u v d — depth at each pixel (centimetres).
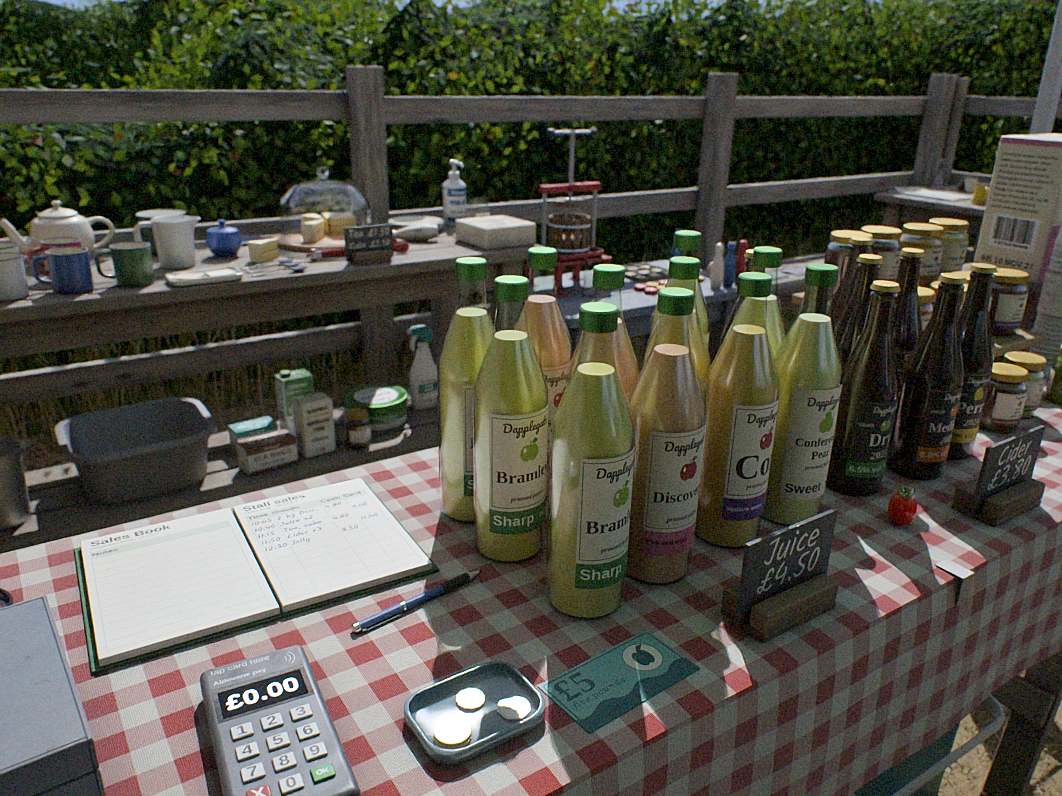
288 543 85.5
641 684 68.4
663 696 67.3
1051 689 143.5
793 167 493.2
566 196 397.6
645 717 65.0
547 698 66.8
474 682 67.7
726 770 69.8
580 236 284.3
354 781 55.8
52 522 198.3
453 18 355.7
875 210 551.4
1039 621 100.2
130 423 227.4
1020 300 138.2
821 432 88.5
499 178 378.2
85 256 179.0
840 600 80.1
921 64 546.3
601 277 81.9
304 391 242.9
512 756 61.1
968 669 91.1
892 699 83.1
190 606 75.3
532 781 59.0
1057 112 398.9
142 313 188.1
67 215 200.5
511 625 75.4
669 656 71.7
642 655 71.8
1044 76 174.0
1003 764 149.2
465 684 67.4
